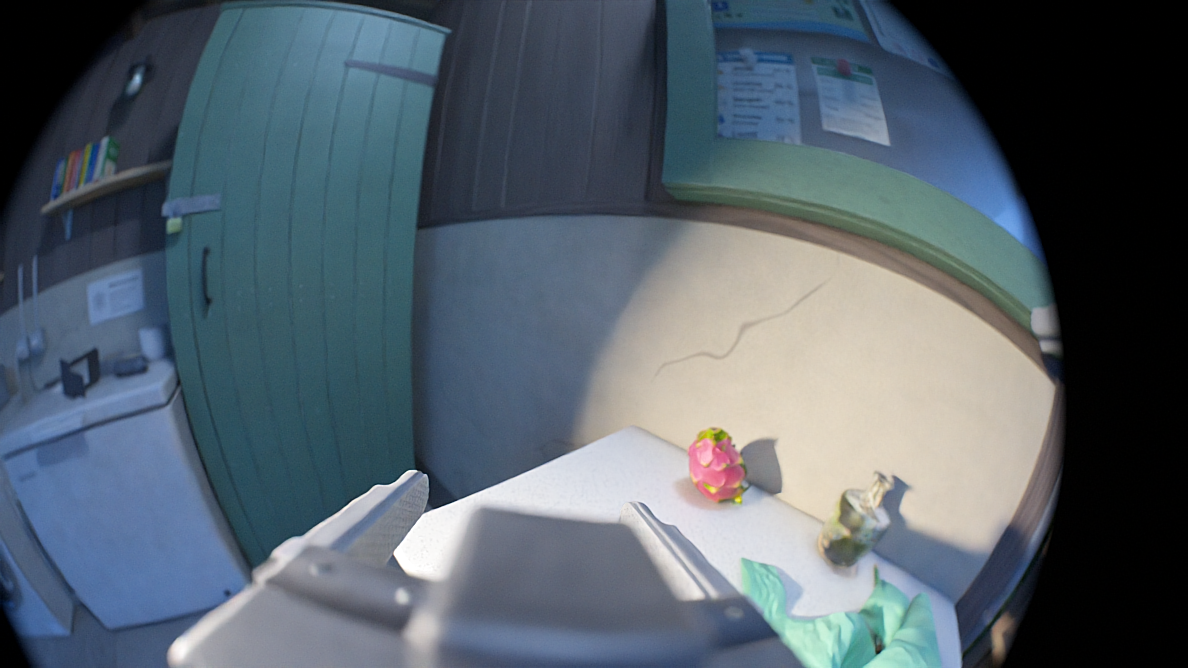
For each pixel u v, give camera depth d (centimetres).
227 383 67.9
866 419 27.4
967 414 13.2
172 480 54.7
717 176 31.0
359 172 69.9
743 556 28.8
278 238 64.0
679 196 39.9
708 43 21.8
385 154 71.7
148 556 49.9
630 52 36.2
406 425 114.1
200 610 65.2
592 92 45.7
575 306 63.7
